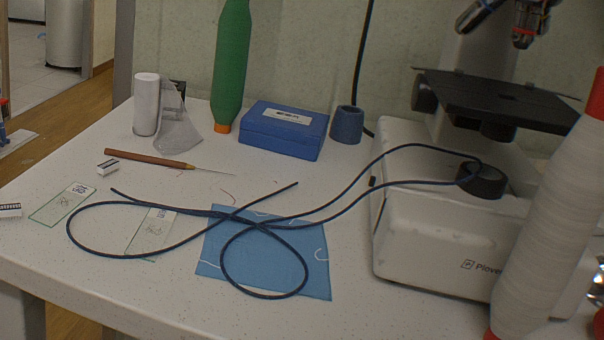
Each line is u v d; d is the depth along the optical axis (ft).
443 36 1.812
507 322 0.716
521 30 0.912
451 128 1.302
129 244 1.207
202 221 1.313
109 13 11.121
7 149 7.013
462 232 0.889
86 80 10.629
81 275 1.084
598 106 0.585
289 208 1.373
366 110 2.070
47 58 11.558
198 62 2.432
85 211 1.355
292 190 1.477
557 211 0.635
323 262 1.113
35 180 1.520
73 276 1.080
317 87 2.162
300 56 2.165
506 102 0.941
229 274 1.083
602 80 0.578
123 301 1.002
